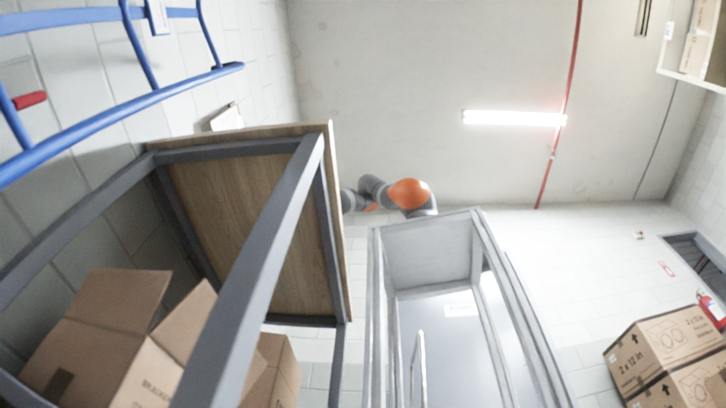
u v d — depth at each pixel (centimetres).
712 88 103.7
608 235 252.9
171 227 91.5
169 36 84.4
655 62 199.6
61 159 48.7
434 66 245.8
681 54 185.0
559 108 251.5
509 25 214.2
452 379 176.3
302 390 165.9
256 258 33.3
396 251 97.0
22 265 34.0
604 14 188.1
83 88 53.0
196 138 74.9
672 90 210.7
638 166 273.4
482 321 86.0
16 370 31.4
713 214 205.1
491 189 316.2
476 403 158.0
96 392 22.7
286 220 40.8
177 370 33.9
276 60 203.5
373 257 81.4
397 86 260.3
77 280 51.8
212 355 22.3
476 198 325.0
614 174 285.1
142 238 76.8
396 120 280.2
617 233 252.8
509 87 247.7
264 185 82.6
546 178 281.0
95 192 55.2
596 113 247.0
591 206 301.4
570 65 211.5
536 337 46.2
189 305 36.3
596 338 162.1
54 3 39.2
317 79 262.0
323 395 162.4
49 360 25.8
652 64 201.8
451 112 269.8
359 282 245.8
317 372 177.0
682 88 205.6
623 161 273.2
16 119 20.2
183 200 88.4
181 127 97.2
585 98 240.3
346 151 304.3
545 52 222.3
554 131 266.7
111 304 34.3
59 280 46.7
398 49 240.1
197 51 103.1
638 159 268.1
